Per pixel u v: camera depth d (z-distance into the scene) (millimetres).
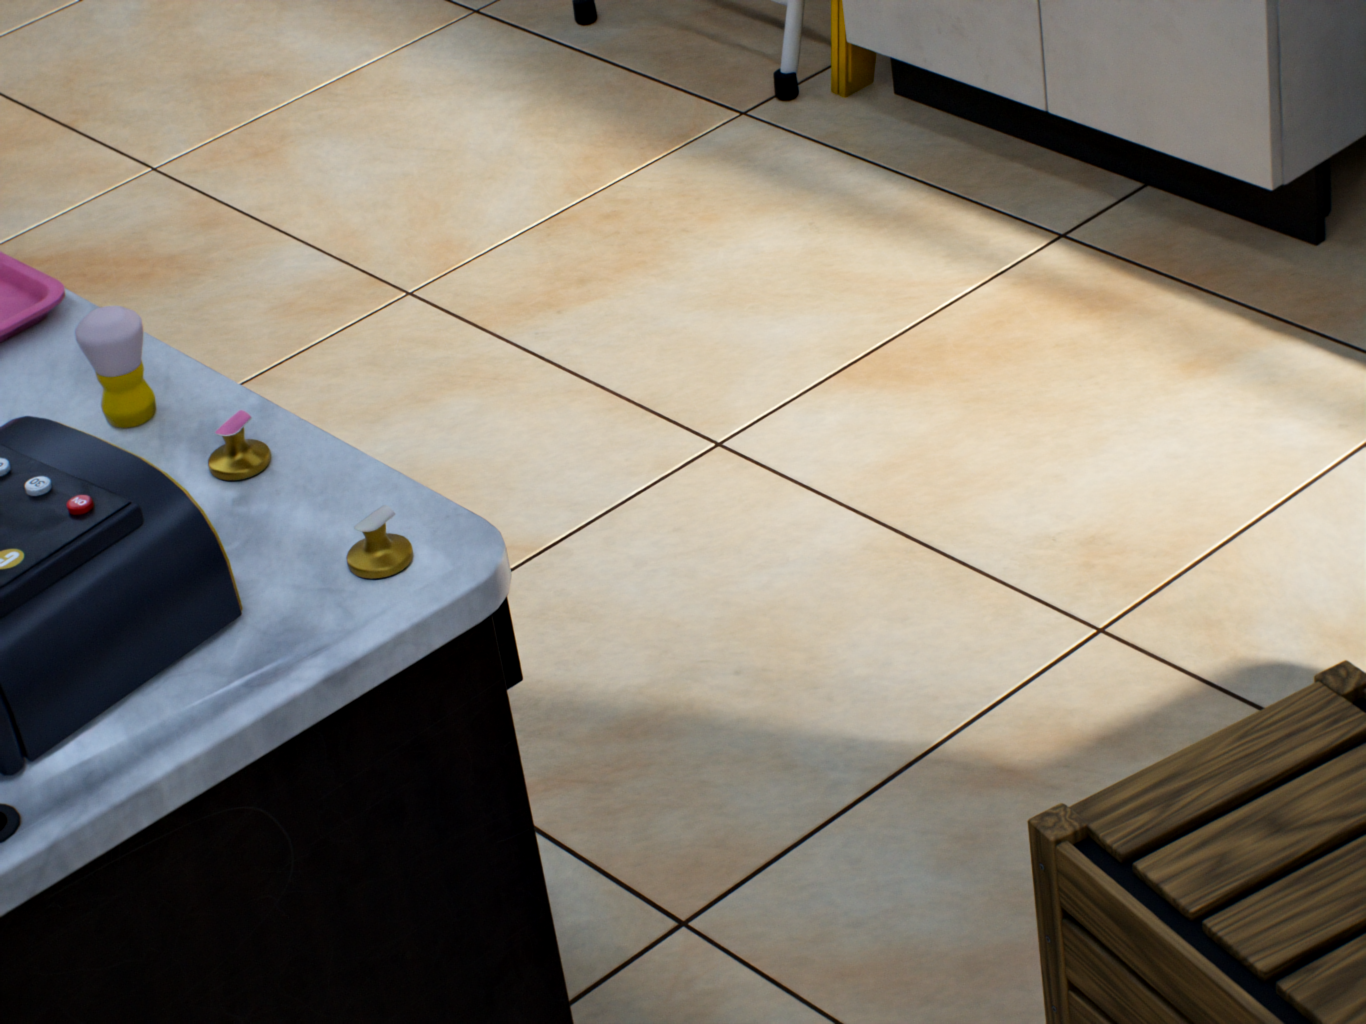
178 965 1858
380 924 1959
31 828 1761
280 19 4452
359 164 4056
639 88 4129
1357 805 2092
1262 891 2036
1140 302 3533
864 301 3612
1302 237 3591
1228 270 3565
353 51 4335
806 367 3512
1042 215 3720
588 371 3566
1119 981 2097
